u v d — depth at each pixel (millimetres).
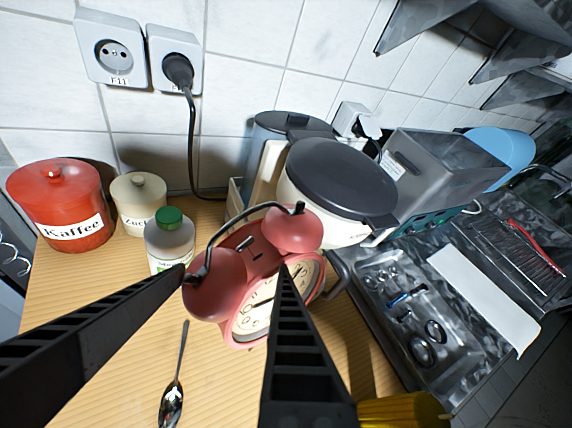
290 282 126
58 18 281
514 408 1396
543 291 702
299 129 361
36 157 383
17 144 359
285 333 80
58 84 326
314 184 252
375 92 572
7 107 322
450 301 591
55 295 355
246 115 478
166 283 140
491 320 586
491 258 778
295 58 431
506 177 868
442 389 414
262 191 382
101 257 411
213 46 365
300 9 375
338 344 434
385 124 681
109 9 292
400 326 498
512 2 378
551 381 1605
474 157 683
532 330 604
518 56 592
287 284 124
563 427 1409
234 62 394
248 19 357
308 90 493
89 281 381
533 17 411
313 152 283
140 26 315
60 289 362
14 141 355
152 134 432
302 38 409
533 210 1193
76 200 330
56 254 393
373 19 434
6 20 266
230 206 487
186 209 536
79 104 352
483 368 492
